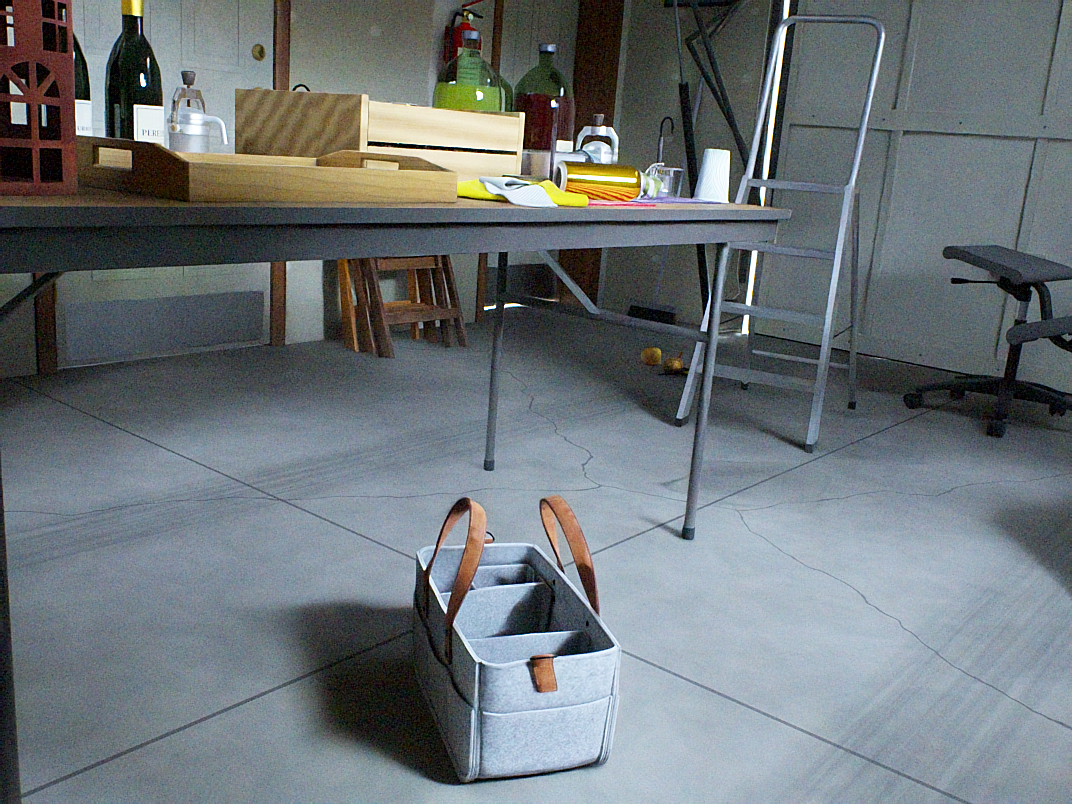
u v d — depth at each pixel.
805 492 2.685
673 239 1.895
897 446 3.209
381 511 2.314
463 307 4.744
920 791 1.419
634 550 2.202
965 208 4.358
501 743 1.313
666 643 1.793
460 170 1.834
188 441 2.706
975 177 4.314
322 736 1.439
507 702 1.294
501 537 2.217
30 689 1.497
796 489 2.704
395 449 2.777
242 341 3.846
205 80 3.497
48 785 1.288
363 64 3.997
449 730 1.414
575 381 3.756
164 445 2.658
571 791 1.359
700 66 4.331
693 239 1.950
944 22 4.303
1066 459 3.211
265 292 3.878
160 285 3.535
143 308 3.504
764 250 3.178
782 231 4.911
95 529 2.089
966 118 4.282
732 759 1.461
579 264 5.497
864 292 4.695
